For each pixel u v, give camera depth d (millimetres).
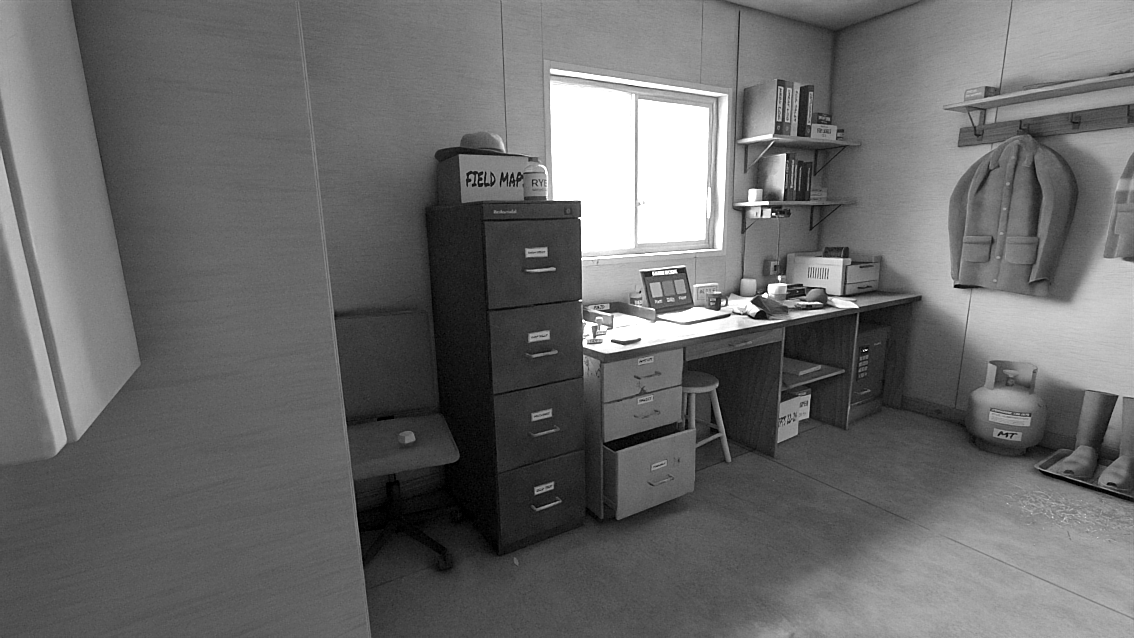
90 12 272
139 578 323
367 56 1999
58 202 208
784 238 3452
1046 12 2508
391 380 2113
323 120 1956
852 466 2557
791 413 2874
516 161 1980
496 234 1702
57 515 297
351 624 399
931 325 3101
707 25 2831
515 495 1903
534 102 2384
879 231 3294
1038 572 1775
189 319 315
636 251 2915
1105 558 1832
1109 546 1896
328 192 2004
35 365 171
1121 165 2353
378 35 2007
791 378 2814
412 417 2121
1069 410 2610
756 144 3138
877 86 3203
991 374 2651
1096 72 2386
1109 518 2067
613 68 2570
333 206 2021
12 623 294
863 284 3192
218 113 306
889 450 2718
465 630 1586
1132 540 1923
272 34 313
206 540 338
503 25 2252
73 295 210
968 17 2775
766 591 1719
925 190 3044
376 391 2093
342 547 385
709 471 2549
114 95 282
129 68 283
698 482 2446
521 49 2311
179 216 304
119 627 321
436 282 2189
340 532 383
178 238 306
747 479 2460
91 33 273
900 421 3092
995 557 1858
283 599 369
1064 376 2611
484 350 1801
